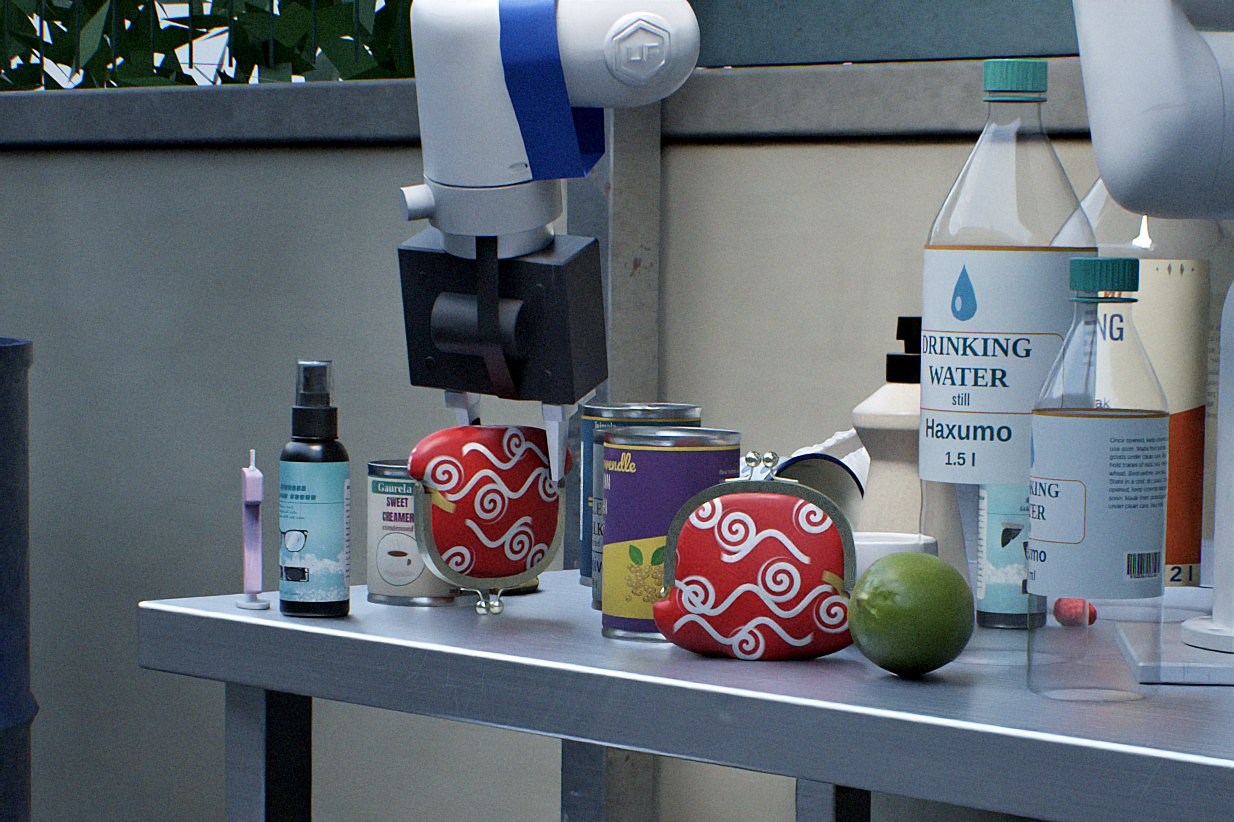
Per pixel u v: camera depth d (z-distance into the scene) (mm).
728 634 1853
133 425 3191
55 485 3287
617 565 1933
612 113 2587
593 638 1943
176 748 3177
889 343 2519
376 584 2103
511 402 2817
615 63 1930
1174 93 1762
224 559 3106
